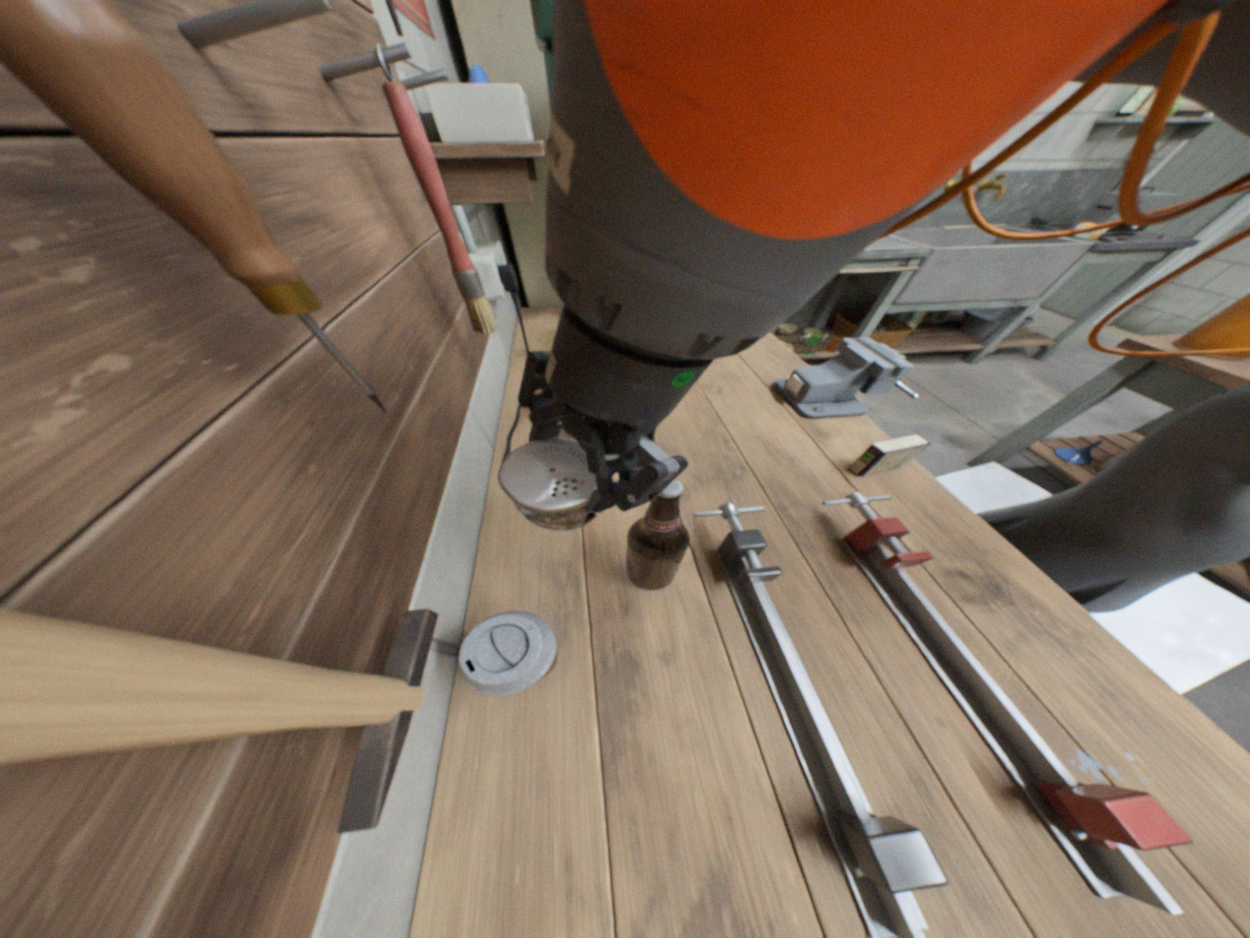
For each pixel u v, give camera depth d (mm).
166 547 122
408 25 494
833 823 279
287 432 178
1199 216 2424
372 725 151
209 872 122
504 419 689
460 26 671
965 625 395
